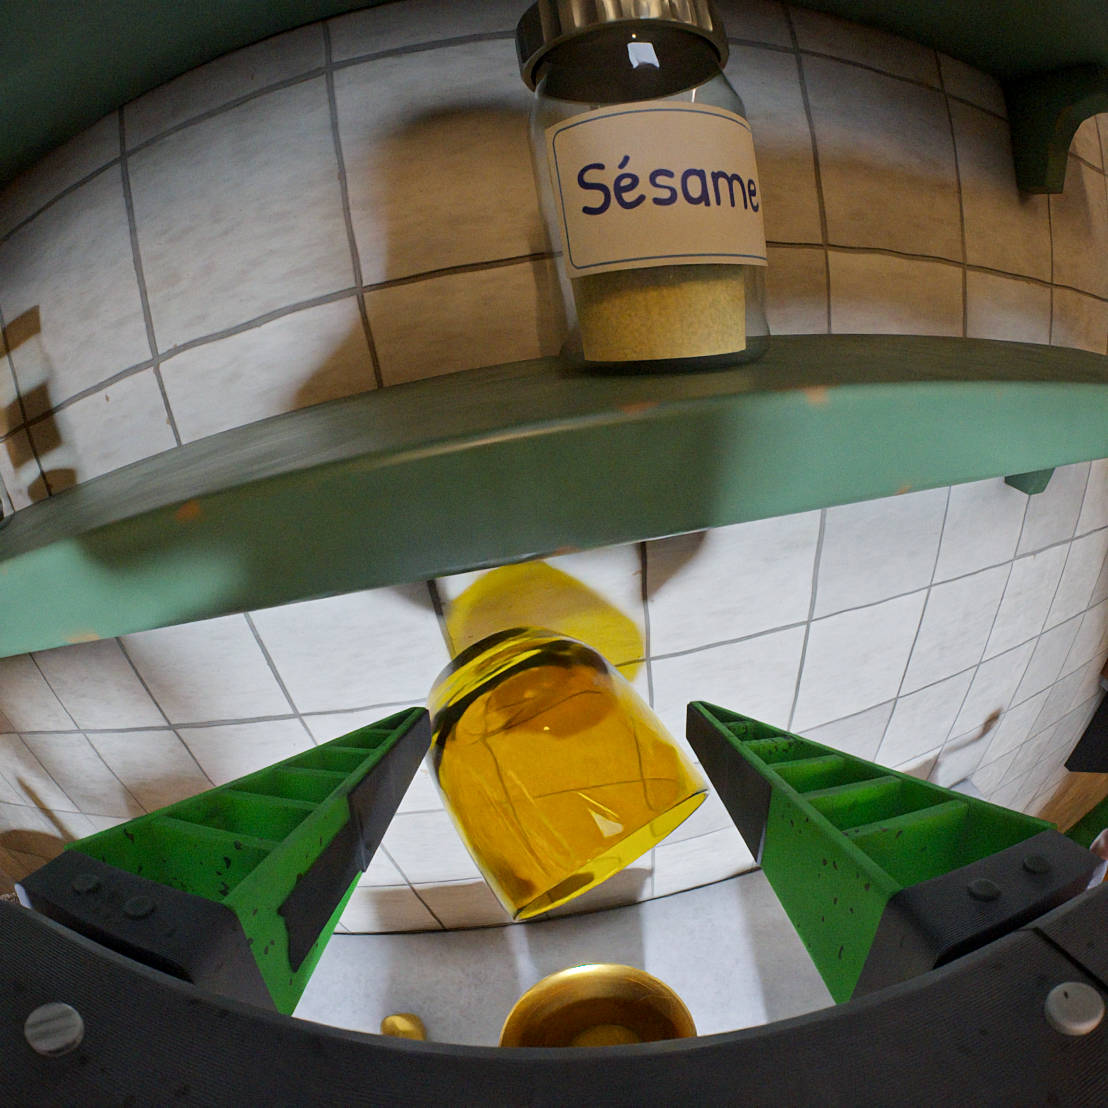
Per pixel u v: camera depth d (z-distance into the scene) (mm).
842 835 62
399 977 345
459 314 179
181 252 147
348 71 126
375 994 328
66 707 236
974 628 301
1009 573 283
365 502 75
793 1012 271
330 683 247
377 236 160
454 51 128
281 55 116
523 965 353
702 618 256
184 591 77
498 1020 307
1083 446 88
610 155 78
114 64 79
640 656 262
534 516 80
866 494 85
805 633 272
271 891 54
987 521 257
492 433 74
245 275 158
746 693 287
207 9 77
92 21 52
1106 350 209
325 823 75
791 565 249
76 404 163
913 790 73
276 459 85
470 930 389
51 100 74
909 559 260
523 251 171
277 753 267
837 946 53
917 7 94
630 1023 272
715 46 78
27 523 111
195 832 61
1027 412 81
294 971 53
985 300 191
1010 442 84
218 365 172
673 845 358
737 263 88
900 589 269
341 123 136
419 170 151
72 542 70
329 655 239
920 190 164
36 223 119
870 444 81
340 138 139
